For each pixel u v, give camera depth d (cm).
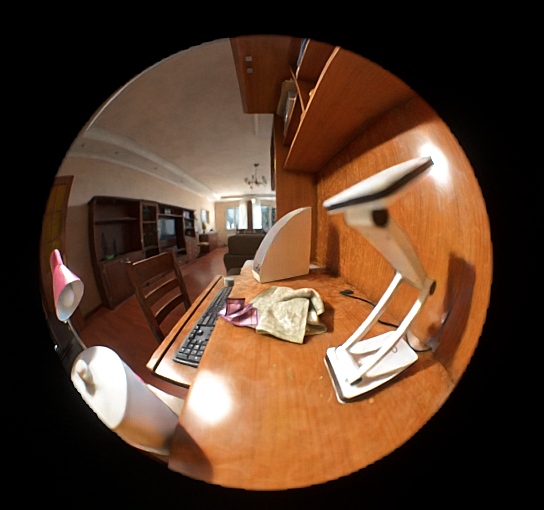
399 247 7.4
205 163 271.1
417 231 17.5
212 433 6.1
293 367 17.6
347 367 12.3
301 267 58.9
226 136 174.8
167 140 137.1
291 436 6.4
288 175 74.1
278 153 70.1
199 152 213.3
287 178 74.6
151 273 49.6
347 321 27.3
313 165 62.9
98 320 77.9
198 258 454.1
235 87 62.9
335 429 6.0
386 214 6.8
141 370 55.3
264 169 345.0
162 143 139.3
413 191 16.0
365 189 5.7
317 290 44.6
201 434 5.5
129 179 150.0
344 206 8.9
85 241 74.8
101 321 80.0
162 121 84.3
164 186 275.2
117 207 138.0
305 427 7.5
